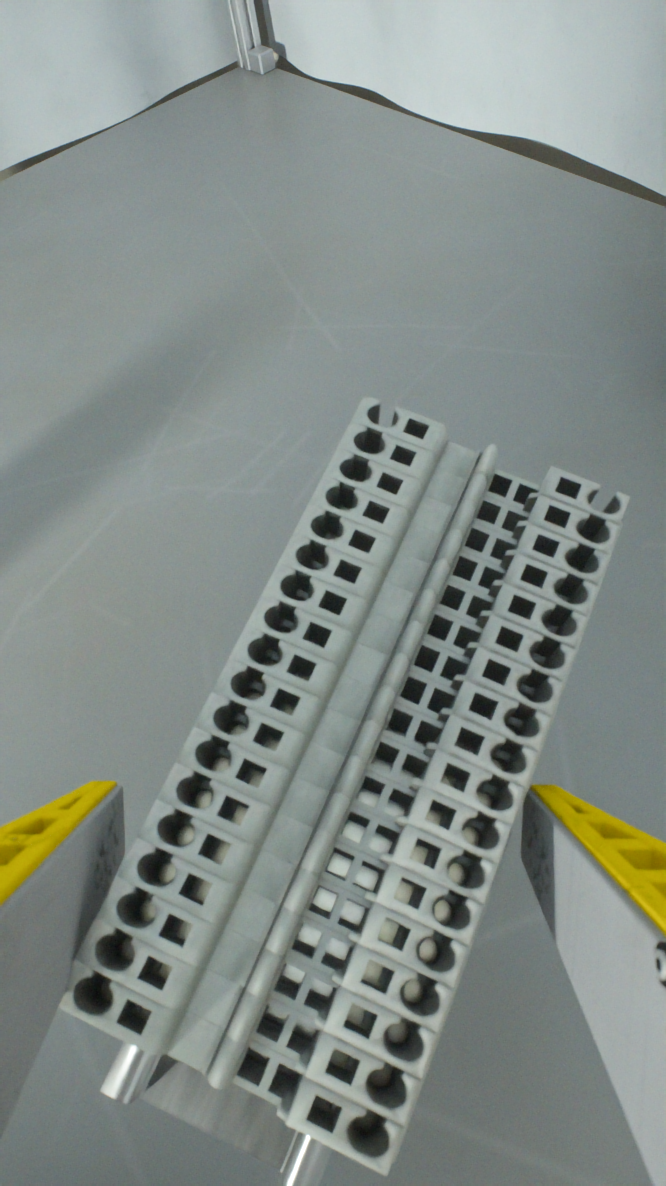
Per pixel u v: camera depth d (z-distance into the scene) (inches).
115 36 28.84
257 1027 4.04
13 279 24.74
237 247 24.19
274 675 4.34
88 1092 11.39
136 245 25.01
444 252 22.64
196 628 15.97
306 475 18.11
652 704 13.79
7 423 20.59
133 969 3.83
